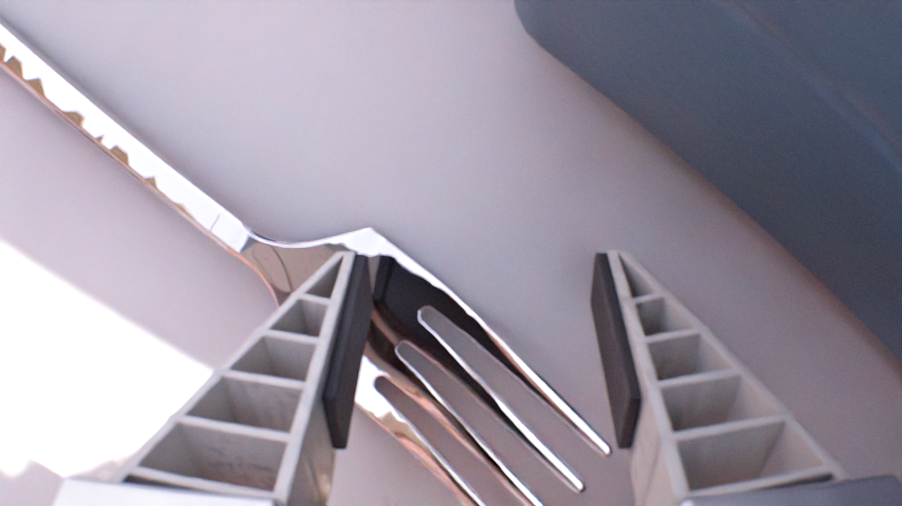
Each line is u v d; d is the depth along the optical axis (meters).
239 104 0.126
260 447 0.078
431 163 0.122
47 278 0.132
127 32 0.129
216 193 0.127
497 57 0.121
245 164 0.126
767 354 0.116
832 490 0.063
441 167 0.122
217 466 0.082
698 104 0.077
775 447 0.078
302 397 0.083
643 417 0.084
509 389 0.121
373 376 0.120
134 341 0.130
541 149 0.120
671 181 0.118
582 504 0.120
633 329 0.093
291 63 0.125
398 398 0.124
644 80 0.084
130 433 0.130
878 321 0.092
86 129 0.121
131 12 0.129
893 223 0.060
